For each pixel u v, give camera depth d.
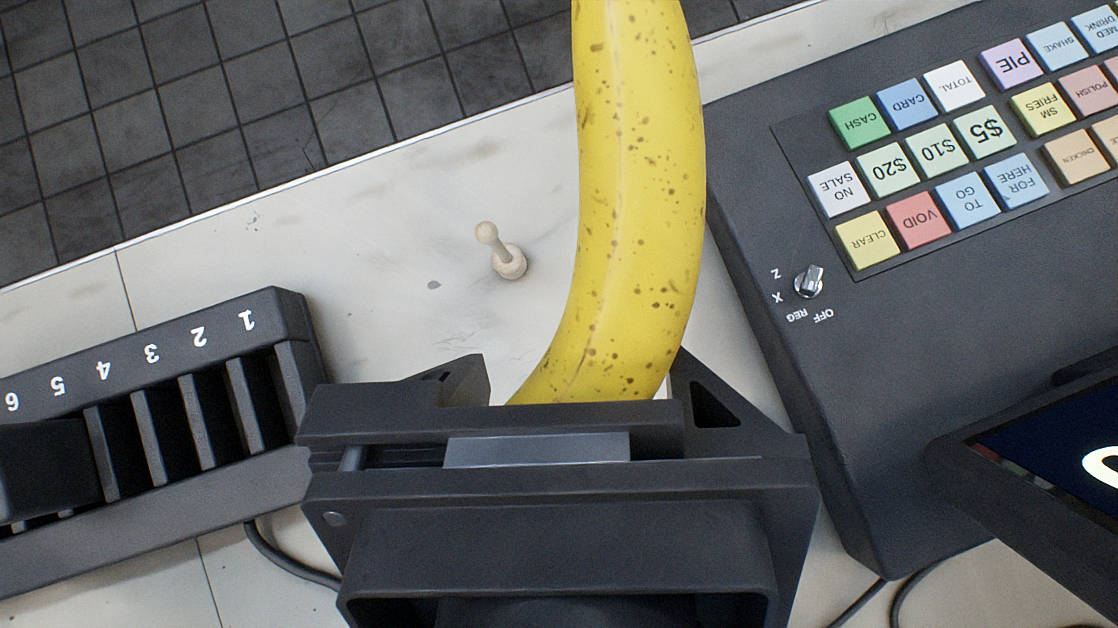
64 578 0.386
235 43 1.444
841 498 0.379
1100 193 0.381
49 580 0.385
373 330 0.445
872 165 0.393
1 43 1.460
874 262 0.377
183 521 0.387
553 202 0.450
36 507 0.344
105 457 0.391
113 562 0.386
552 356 0.187
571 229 0.448
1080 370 0.339
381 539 0.132
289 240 0.453
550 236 0.448
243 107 1.429
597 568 0.123
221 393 0.421
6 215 1.420
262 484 0.387
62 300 0.453
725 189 0.405
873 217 0.384
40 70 1.451
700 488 0.130
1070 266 0.371
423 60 1.428
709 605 0.160
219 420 0.408
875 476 0.359
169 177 1.418
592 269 0.172
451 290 0.446
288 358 0.394
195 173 1.417
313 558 0.432
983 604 0.418
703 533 0.126
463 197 0.452
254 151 1.419
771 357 0.411
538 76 1.418
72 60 1.451
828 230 0.390
